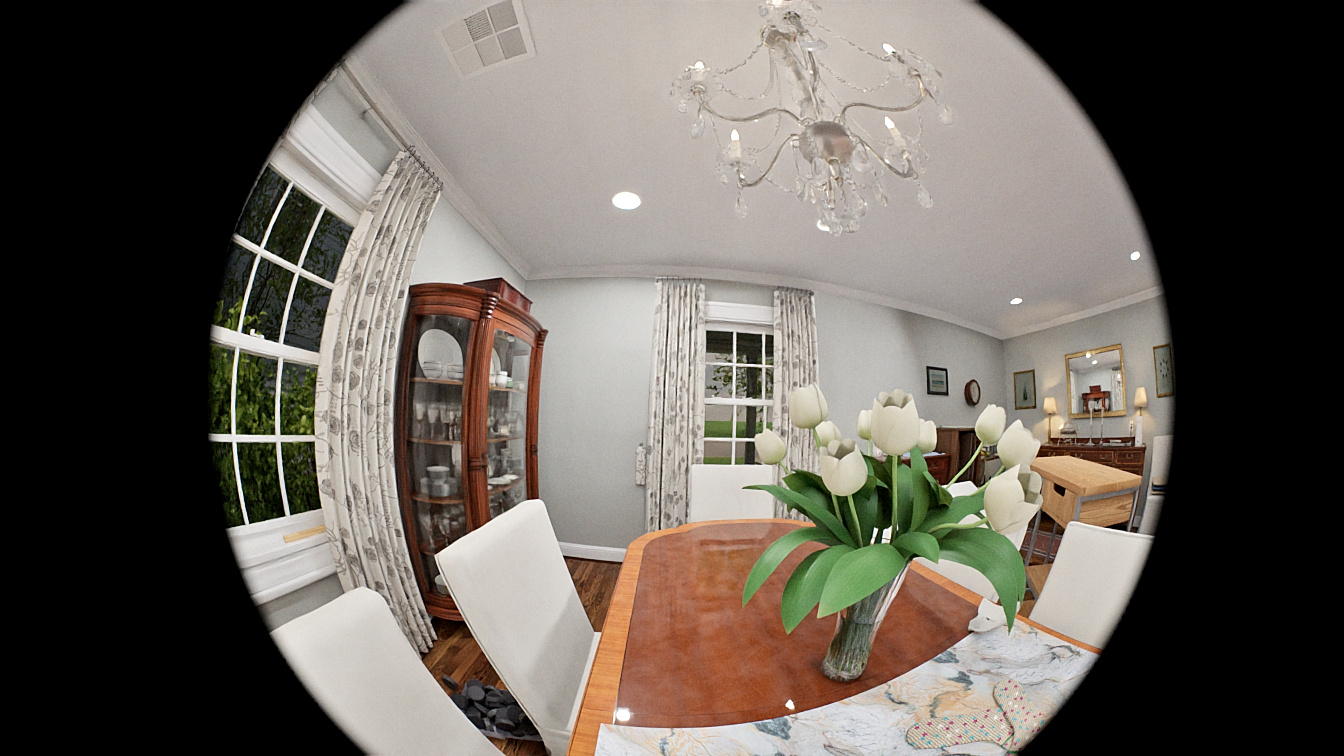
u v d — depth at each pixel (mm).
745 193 1423
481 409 1217
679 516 2177
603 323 2361
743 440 2418
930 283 2047
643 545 1036
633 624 559
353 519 541
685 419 2212
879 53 393
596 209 1573
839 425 2443
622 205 1566
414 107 437
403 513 928
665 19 417
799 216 1574
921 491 306
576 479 2261
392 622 180
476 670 724
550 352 2314
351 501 553
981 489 267
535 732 466
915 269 1894
